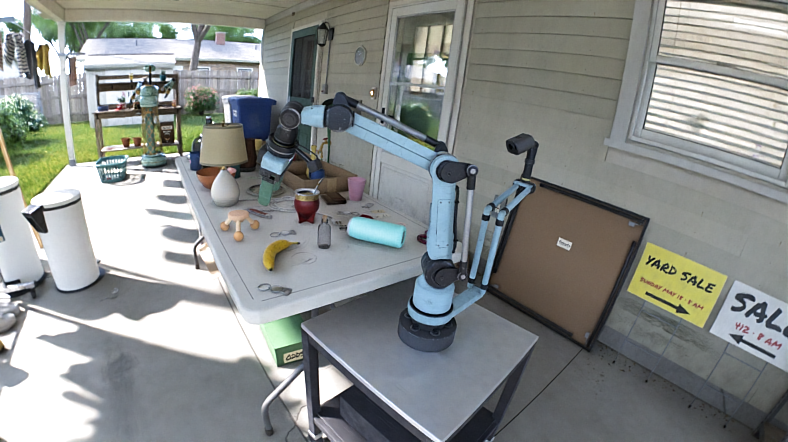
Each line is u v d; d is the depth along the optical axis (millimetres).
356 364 775
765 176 1094
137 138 4386
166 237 2422
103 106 3941
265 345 1567
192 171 1644
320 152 3880
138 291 1741
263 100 4752
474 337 920
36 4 2252
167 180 3782
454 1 2219
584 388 1508
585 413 1356
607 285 1728
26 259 1458
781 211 1056
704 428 1219
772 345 1088
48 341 1201
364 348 831
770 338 1098
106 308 1536
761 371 1112
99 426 932
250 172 1726
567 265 1910
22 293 1422
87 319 1419
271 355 1513
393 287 1118
